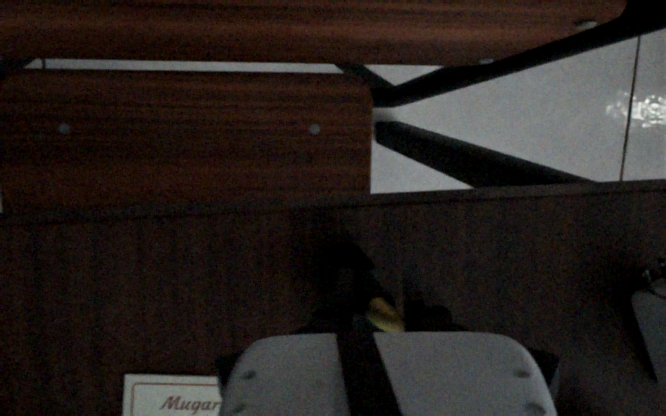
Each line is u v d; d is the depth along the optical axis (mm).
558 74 1142
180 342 346
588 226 370
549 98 1150
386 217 349
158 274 335
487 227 360
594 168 1197
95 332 337
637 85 1172
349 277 287
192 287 340
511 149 1161
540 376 190
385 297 290
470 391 177
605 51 1146
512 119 1148
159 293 338
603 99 1167
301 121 628
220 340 350
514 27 310
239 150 625
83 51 362
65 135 595
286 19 289
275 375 196
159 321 342
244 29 309
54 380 340
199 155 620
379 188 1138
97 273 330
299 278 349
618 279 382
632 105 1179
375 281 305
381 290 292
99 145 602
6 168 594
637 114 1185
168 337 344
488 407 170
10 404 339
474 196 362
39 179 601
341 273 289
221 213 334
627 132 1191
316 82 622
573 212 366
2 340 330
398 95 627
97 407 347
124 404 347
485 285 368
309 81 620
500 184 673
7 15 277
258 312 349
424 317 245
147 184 618
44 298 329
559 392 394
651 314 366
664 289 367
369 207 346
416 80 579
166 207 348
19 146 591
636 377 401
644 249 380
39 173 600
